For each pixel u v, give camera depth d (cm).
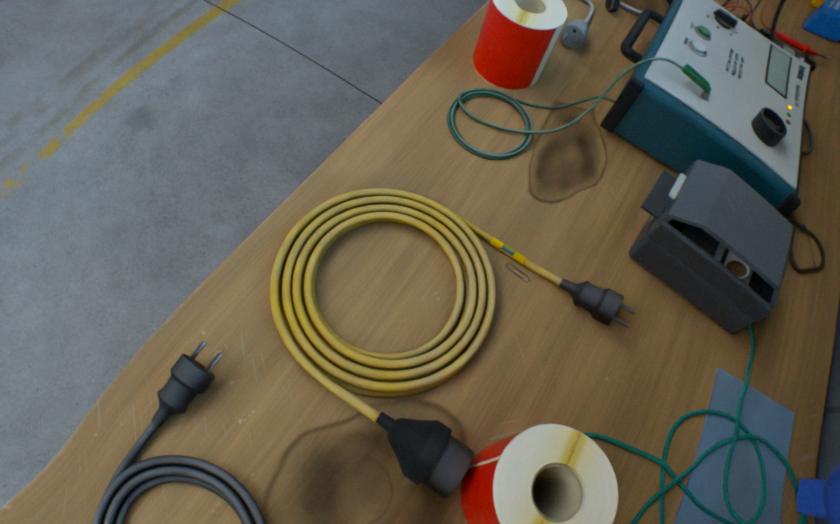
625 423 50.4
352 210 54.4
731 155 58.8
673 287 57.5
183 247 146.2
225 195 156.0
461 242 55.4
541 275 55.9
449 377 49.0
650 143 64.9
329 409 46.5
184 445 43.1
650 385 52.7
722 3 94.5
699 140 60.2
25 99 160.5
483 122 64.9
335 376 46.5
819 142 79.1
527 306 54.6
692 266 53.4
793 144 60.5
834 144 79.8
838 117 83.9
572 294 54.6
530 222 59.6
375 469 44.9
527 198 61.1
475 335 51.6
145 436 41.8
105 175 152.3
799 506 22.4
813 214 69.9
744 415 52.4
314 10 199.8
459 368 48.7
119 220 146.5
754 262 48.9
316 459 44.5
